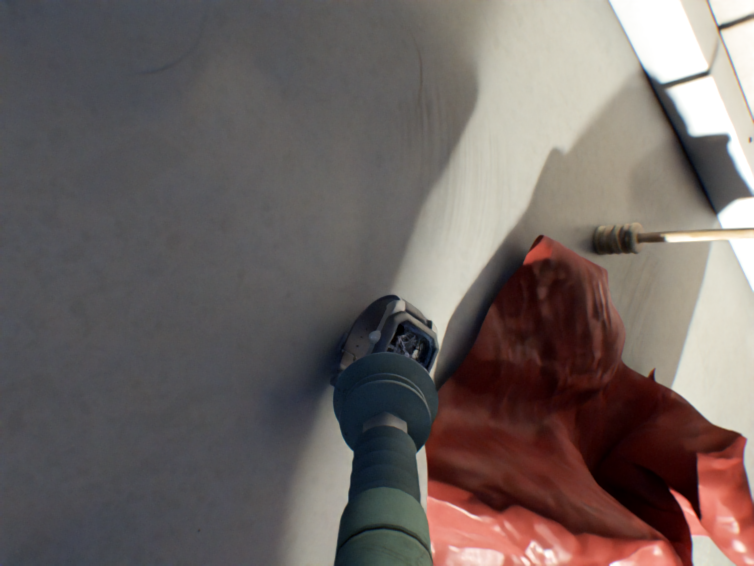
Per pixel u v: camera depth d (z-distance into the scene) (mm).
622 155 344
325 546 203
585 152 315
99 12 150
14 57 137
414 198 228
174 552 166
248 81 180
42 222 143
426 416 134
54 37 143
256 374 183
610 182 334
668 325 392
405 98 224
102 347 153
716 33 347
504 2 265
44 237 143
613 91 335
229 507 178
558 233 298
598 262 326
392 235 221
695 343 426
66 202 146
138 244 158
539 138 285
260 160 183
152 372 162
